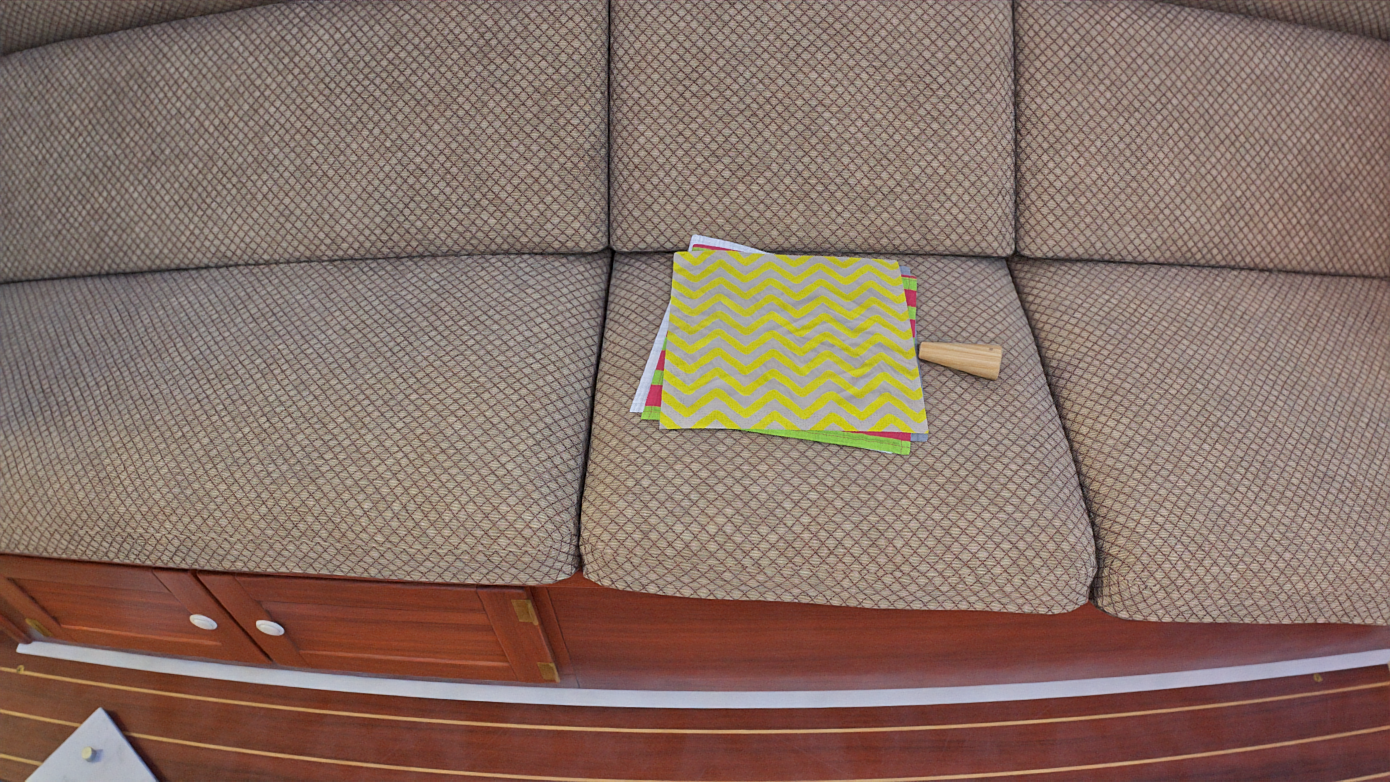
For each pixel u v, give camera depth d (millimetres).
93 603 884
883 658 939
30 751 925
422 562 702
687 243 884
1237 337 808
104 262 896
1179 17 842
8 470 721
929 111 852
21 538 714
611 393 786
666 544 690
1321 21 829
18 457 730
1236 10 836
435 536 697
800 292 846
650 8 850
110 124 868
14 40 850
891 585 680
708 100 856
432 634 888
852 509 691
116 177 876
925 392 766
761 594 698
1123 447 726
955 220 871
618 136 878
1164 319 825
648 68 857
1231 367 780
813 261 877
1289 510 671
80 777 897
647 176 872
